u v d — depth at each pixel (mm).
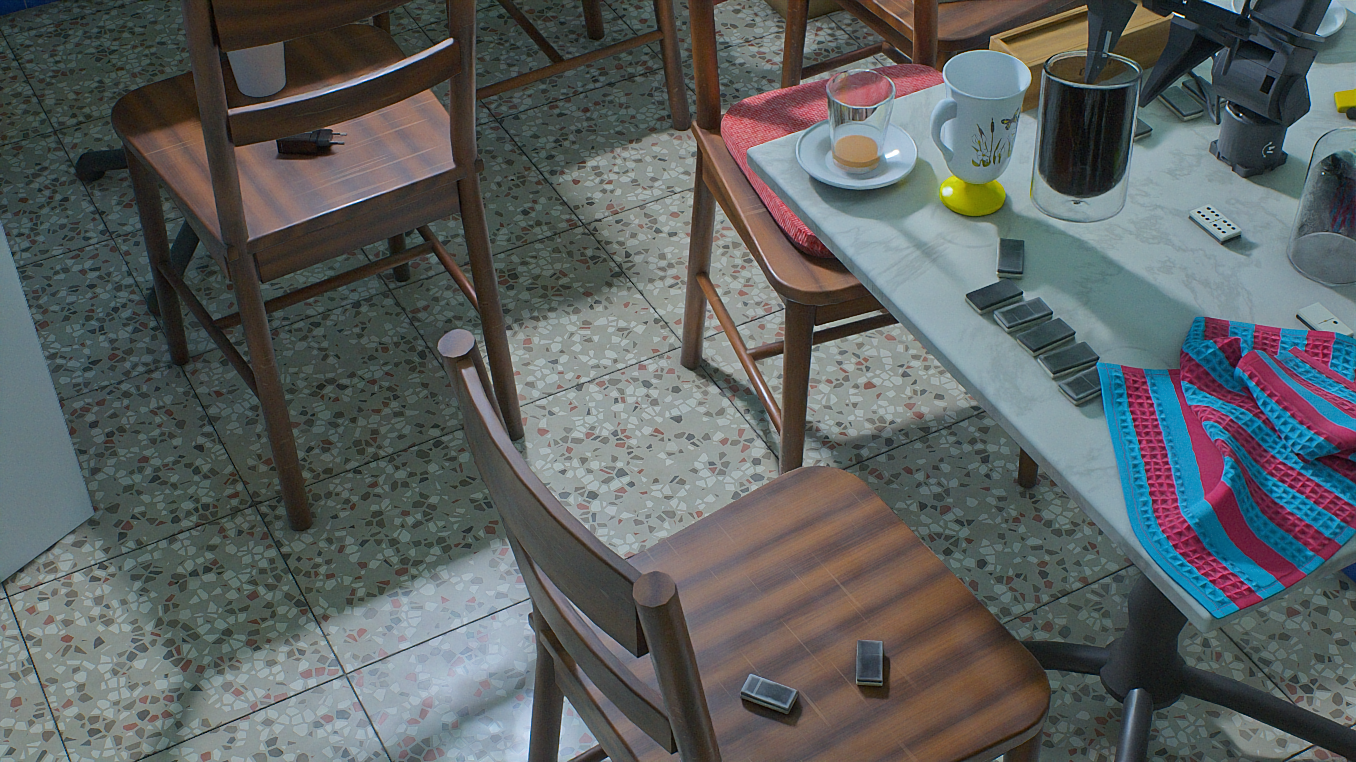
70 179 3098
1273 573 1476
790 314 2219
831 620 1823
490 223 3008
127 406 2704
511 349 2788
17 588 2456
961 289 1733
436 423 2674
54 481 2464
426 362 2769
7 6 3457
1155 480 1550
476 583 2456
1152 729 2281
